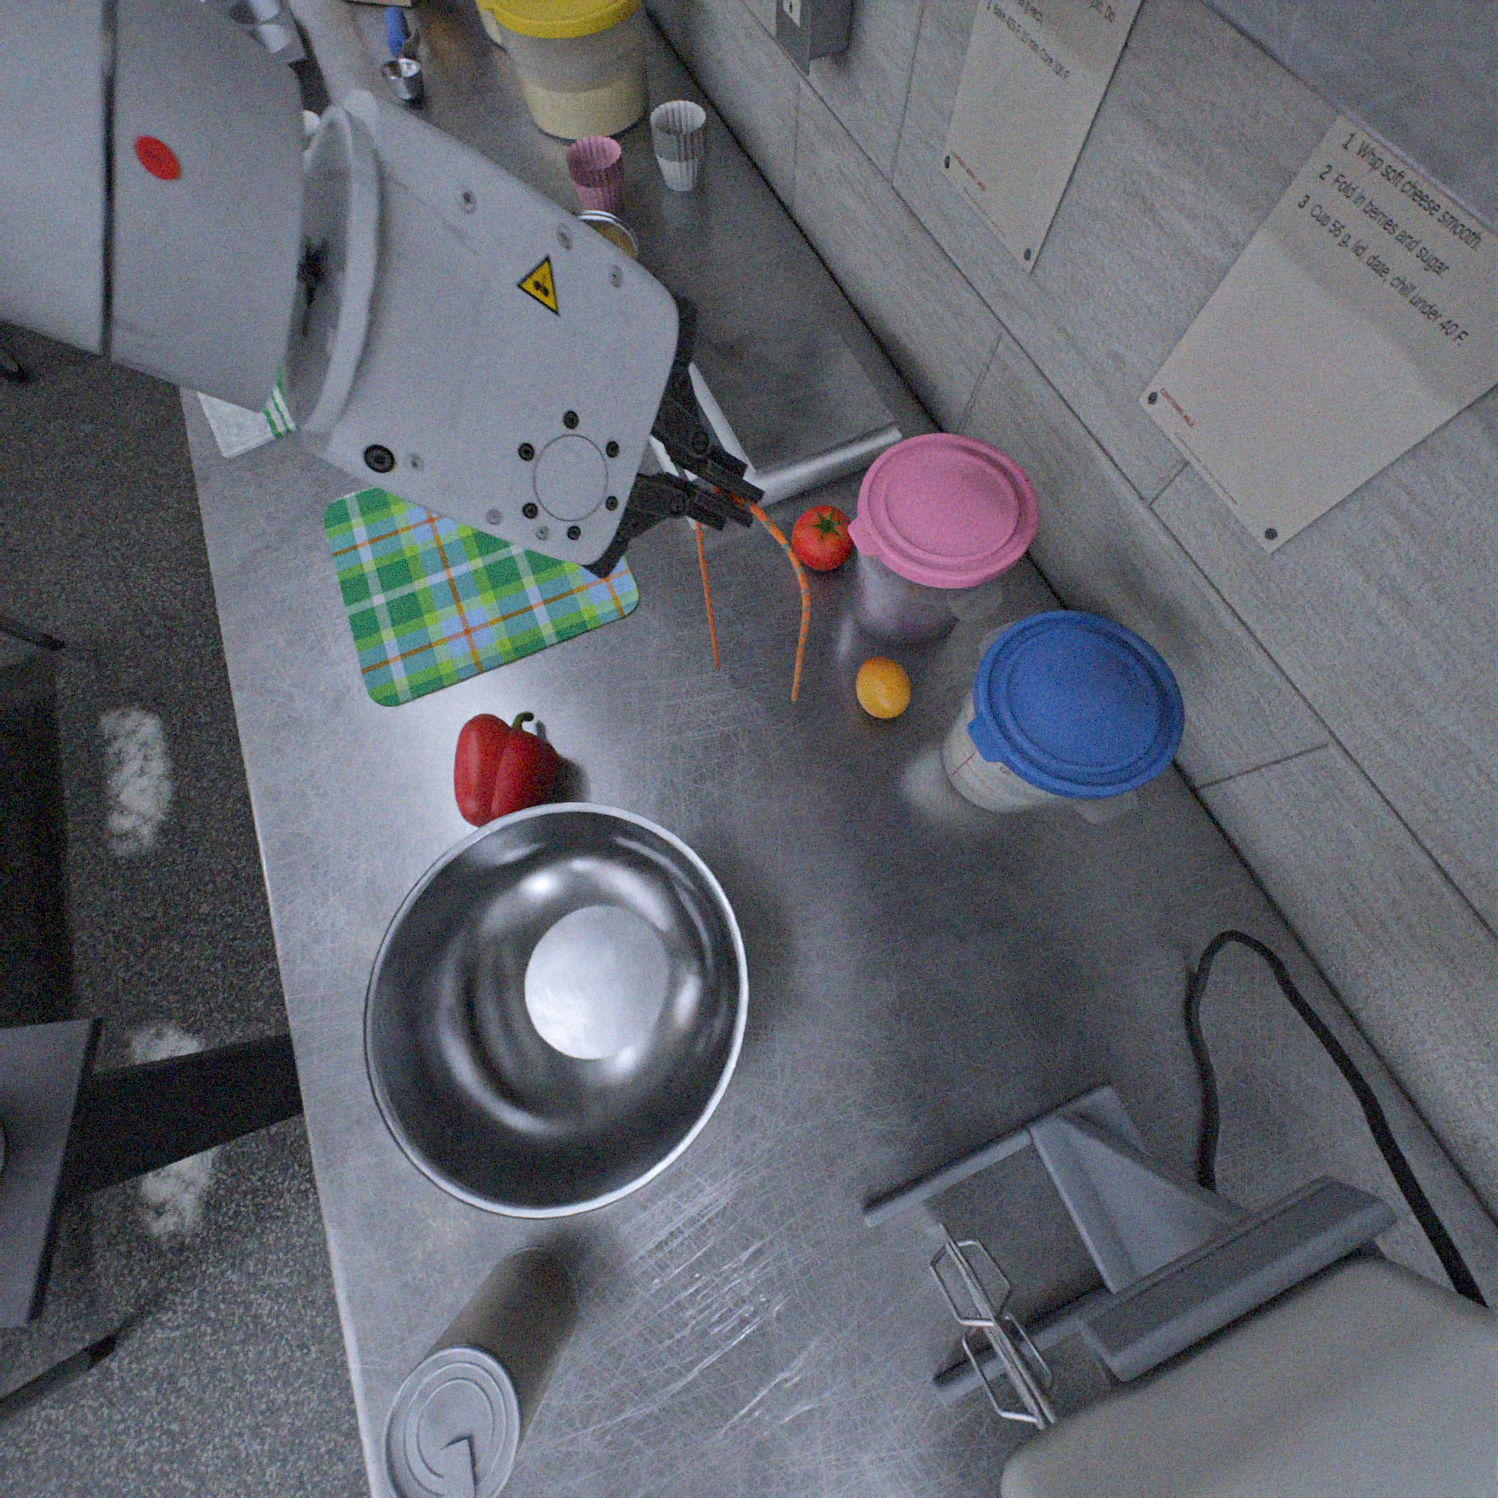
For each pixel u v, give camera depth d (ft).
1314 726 1.229
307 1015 1.446
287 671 1.741
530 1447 1.185
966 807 1.568
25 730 4.944
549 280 0.547
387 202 0.453
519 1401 0.951
